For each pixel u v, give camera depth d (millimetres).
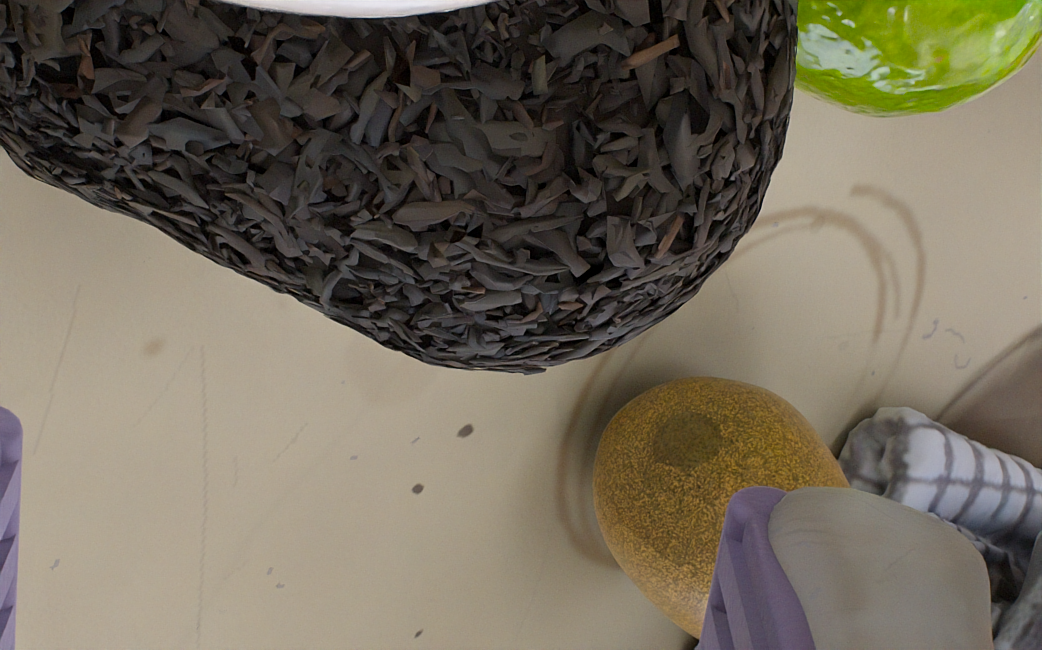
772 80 210
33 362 275
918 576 105
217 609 324
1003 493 417
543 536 366
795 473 332
